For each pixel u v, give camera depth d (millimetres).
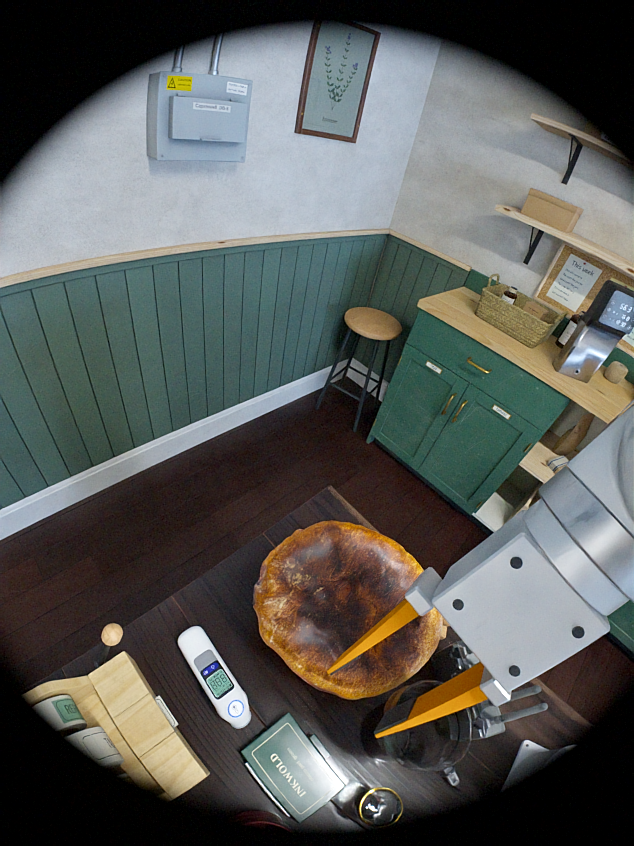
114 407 1365
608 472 147
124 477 1619
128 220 999
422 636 415
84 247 956
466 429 1588
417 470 1893
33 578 1217
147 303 1207
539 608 162
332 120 1242
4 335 919
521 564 165
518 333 1371
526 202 1251
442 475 1791
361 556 464
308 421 2159
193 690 409
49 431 1211
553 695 470
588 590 146
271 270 1516
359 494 1835
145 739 322
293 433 2060
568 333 1395
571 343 1199
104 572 1307
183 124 837
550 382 1234
